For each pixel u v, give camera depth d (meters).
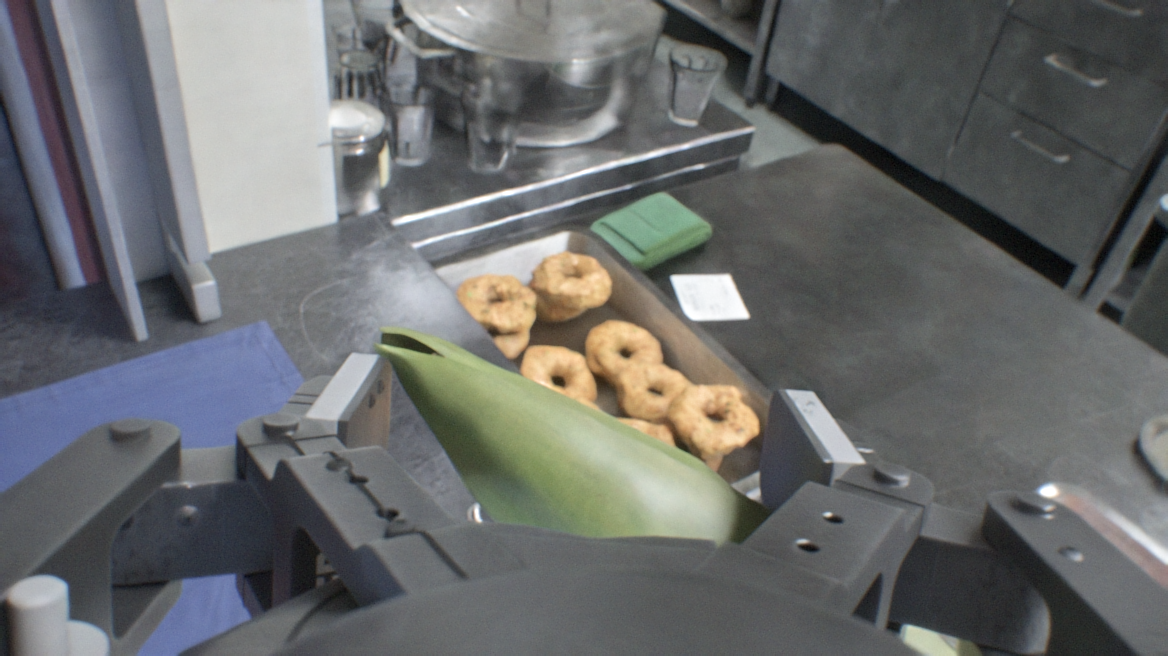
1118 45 2.235
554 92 1.200
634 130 1.320
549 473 0.162
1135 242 2.282
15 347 0.643
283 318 0.694
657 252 1.036
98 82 0.608
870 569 0.106
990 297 1.070
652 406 0.841
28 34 0.646
